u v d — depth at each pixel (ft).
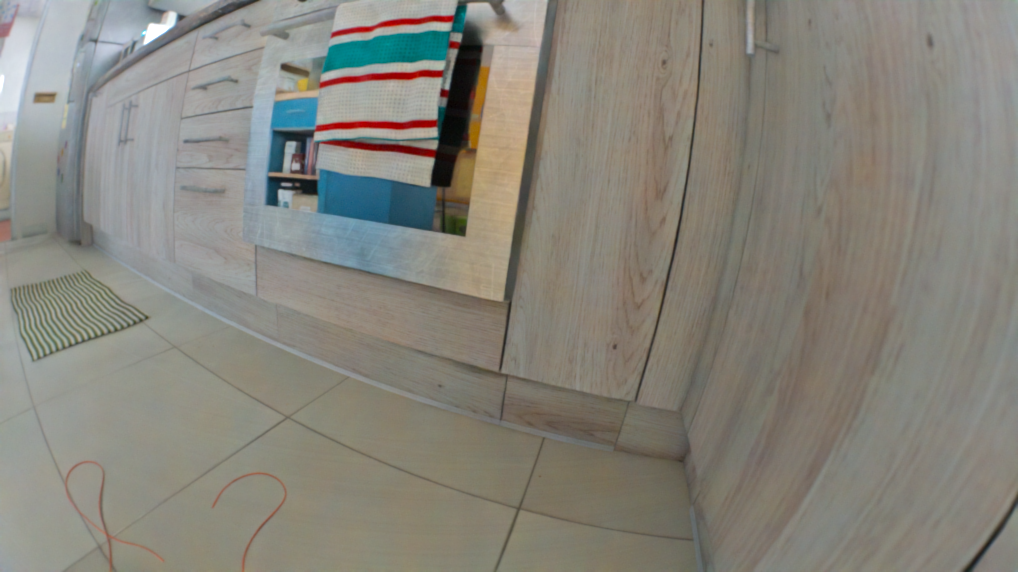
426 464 1.926
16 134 2.467
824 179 0.814
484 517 1.615
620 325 1.881
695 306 1.767
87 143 3.495
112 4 2.868
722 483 1.084
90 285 2.717
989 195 0.230
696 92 1.570
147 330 2.405
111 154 3.118
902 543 0.264
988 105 0.195
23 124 2.610
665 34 1.541
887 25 0.427
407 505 1.601
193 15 2.133
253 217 2.211
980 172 0.246
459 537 1.467
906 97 0.424
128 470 1.092
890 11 0.398
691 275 1.746
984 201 0.244
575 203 1.825
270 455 1.662
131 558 0.683
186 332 2.611
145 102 2.688
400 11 1.489
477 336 2.089
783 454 0.772
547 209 1.864
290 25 1.677
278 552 1.116
